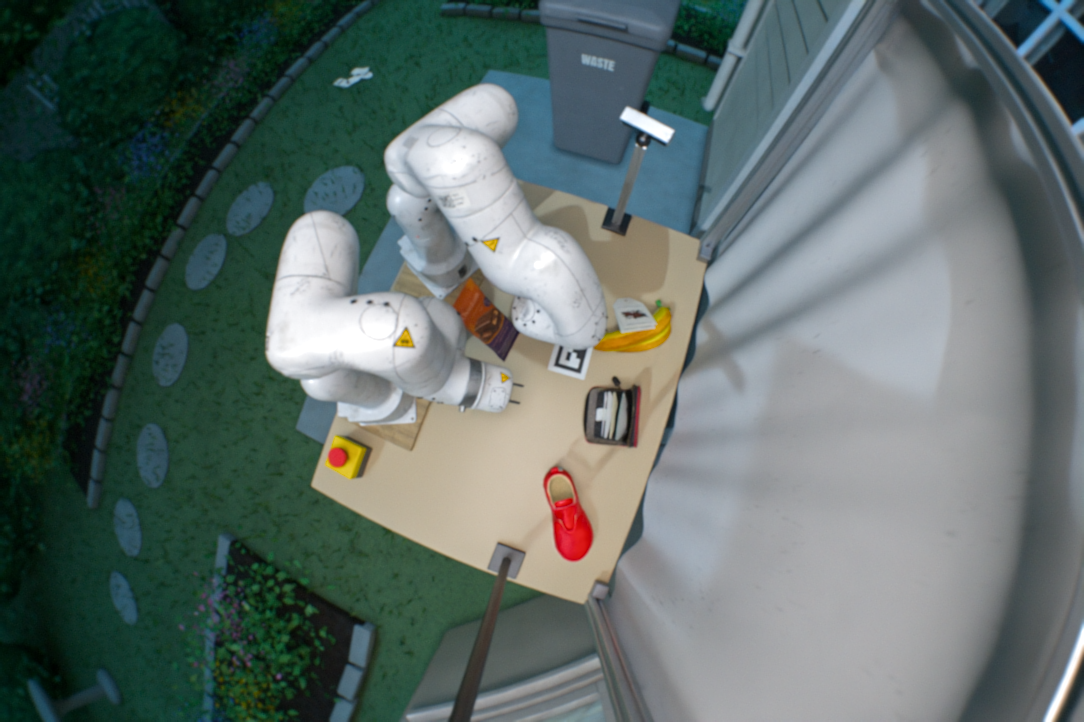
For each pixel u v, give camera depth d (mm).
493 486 695
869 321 242
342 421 722
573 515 625
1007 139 95
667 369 744
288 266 286
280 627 1172
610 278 788
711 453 496
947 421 145
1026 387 89
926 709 67
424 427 720
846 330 272
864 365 240
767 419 385
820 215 373
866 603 149
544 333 454
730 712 198
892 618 124
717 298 731
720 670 247
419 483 695
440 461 705
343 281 316
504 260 364
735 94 1330
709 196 1439
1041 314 81
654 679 352
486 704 685
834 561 197
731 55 1266
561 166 1755
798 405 330
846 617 158
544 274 354
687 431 636
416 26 2129
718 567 352
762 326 466
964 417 132
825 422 279
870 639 130
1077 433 51
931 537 126
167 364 1533
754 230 569
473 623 1268
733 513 367
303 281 285
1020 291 96
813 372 313
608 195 1714
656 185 1731
